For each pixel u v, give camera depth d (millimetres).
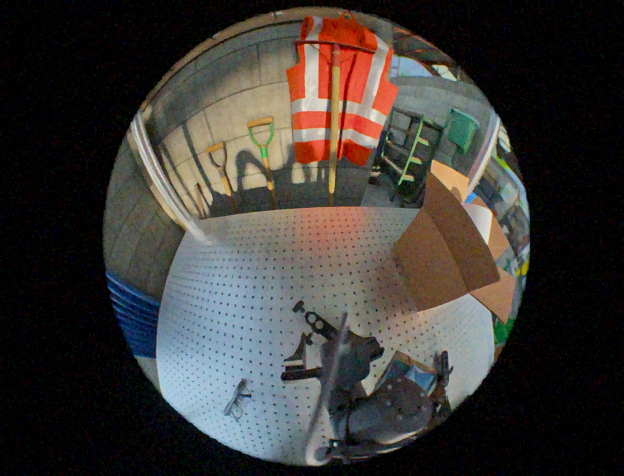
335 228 391
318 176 678
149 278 396
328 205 618
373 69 203
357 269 314
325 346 99
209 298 250
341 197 808
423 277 230
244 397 122
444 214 150
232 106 315
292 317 247
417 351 175
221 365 157
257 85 274
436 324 203
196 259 313
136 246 295
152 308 329
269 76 254
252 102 330
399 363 165
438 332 188
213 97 244
